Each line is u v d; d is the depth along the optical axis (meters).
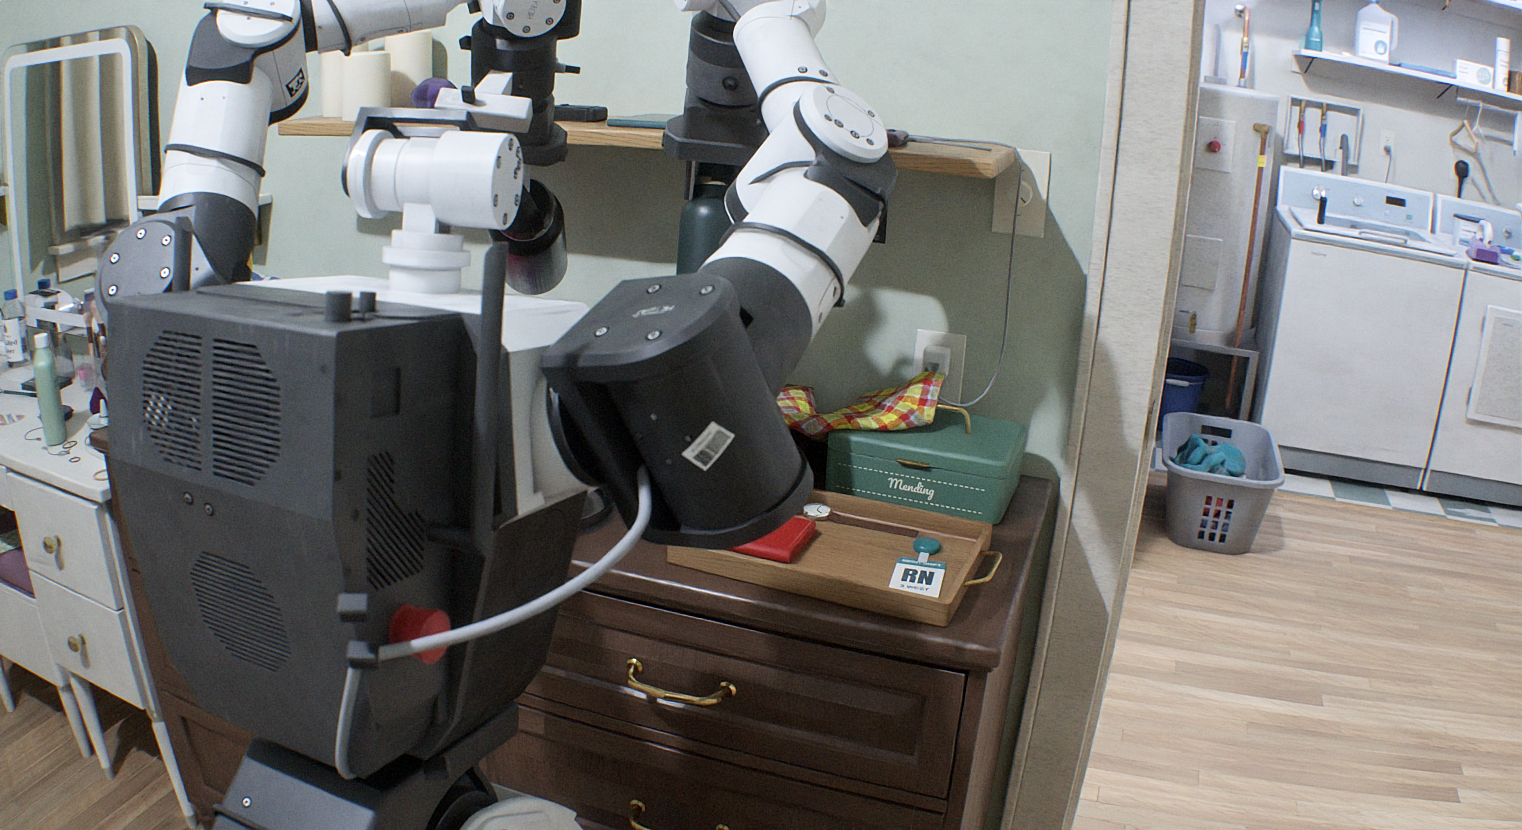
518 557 0.696
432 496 0.633
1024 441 1.507
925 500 1.352
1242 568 3.093
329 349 0.532
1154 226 1.340
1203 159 3.712
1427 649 2.613
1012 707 1.643
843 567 1.206
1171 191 1.318
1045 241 1.412
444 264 0.727
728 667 1.205
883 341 1.534
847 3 1.402
